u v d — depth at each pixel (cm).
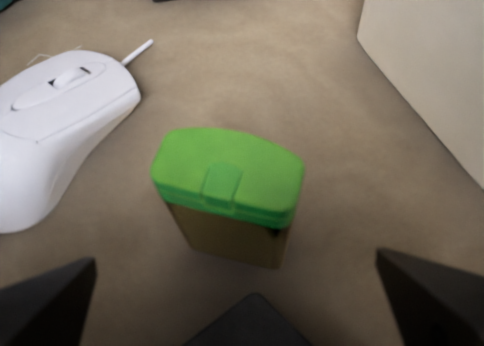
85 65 21.5
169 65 24.3
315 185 19.7
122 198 18.9
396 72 22.9
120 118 21.0
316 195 19.4
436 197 19.3
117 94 20.6
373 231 18.2
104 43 25.2
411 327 9.0
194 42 25.5
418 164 20.5
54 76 20.1
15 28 25.8
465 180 19.8
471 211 18.8
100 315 15.3
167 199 13.1
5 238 17.1
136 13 27.0
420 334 8.5
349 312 15.8
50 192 17.7
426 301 8.4
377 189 19.6
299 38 25.9
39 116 17.9
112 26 26.2
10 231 17.1
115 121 20.7
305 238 18.0
